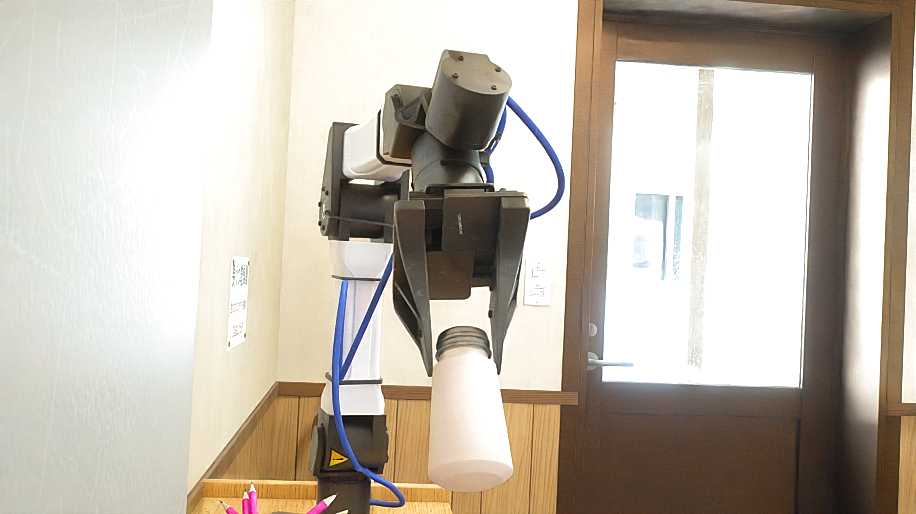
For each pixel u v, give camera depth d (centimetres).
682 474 260.0
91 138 12.3
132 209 13.8
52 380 11.5
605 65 258.3
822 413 262.9
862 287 251.8
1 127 10.0
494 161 232.8
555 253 233.9
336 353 92.4
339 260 99.3
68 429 12.0
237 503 116.4
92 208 12.4
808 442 262.4
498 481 59.3
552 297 233.6
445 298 69.6
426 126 70.5
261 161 172.6
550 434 233.0
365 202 99.3
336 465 99.9
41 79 10.8
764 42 263.2
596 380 256.4
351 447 99.4
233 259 140.3
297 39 228.3
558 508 232.2
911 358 243.2
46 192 11.1
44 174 11.0
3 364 10.3
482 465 57.3
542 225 233.7
